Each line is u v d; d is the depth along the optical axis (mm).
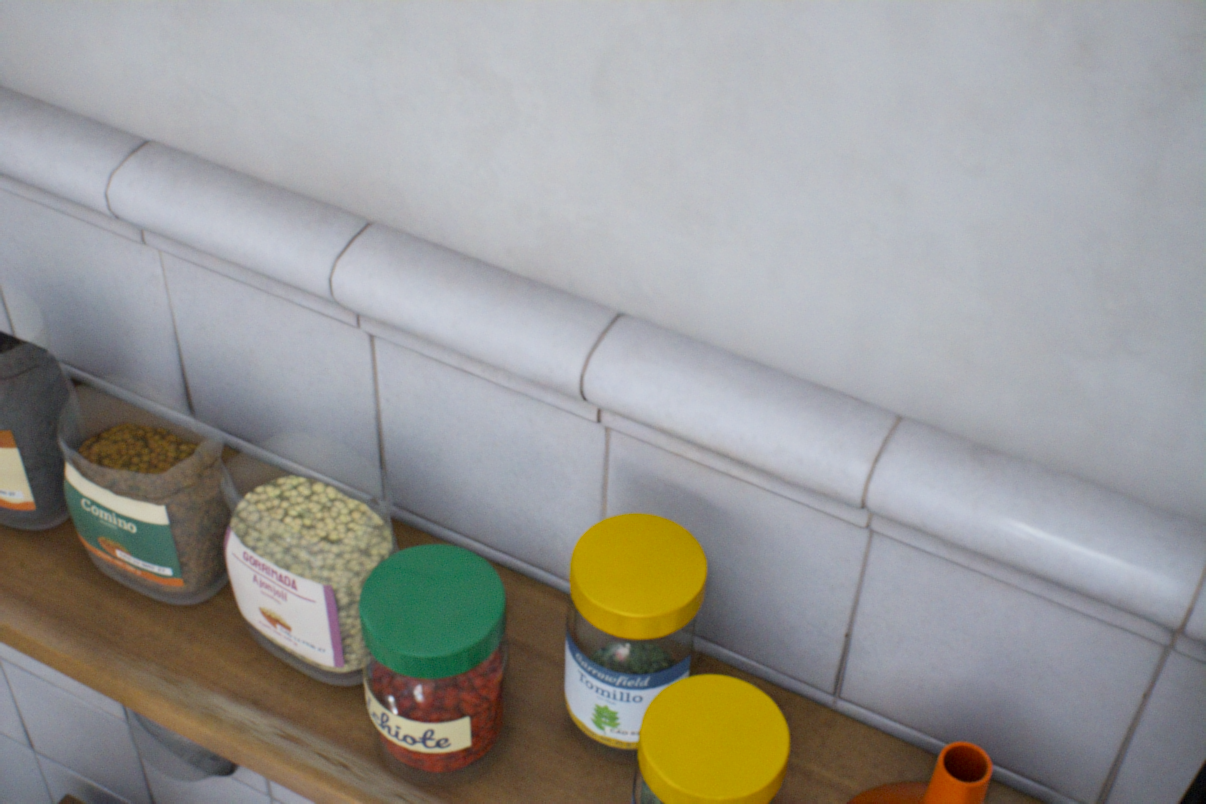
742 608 672
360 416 718
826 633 655
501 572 729
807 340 573
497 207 607
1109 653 585
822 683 677
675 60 525
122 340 774
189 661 691
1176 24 438
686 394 582
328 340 695
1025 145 483
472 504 718
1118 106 461
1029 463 557
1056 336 520
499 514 713
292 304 691
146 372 781
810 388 582
